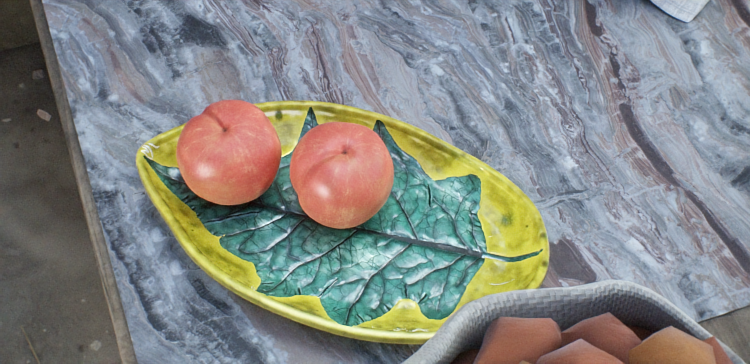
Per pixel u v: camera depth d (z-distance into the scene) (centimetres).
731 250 96.7
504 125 103.6
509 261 94.3
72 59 106.9
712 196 99.7
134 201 98.3
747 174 101.0
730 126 104.0
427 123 103.5
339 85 105.8
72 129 102.7
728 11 111.8
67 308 204.5
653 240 97.1
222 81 105.8
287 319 92.3
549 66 107.5
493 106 104.8
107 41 108.3
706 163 101.6
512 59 107.9
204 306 92.8
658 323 63.9
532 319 60.8
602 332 57.9
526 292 62.1
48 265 209.4
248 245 94.7
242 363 90.1
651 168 101.2
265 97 104.9
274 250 94.5
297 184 92.8
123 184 99.3
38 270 208.7
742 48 109.2
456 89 105.8
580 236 97.2
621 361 57.2
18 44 237.0
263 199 97.3
